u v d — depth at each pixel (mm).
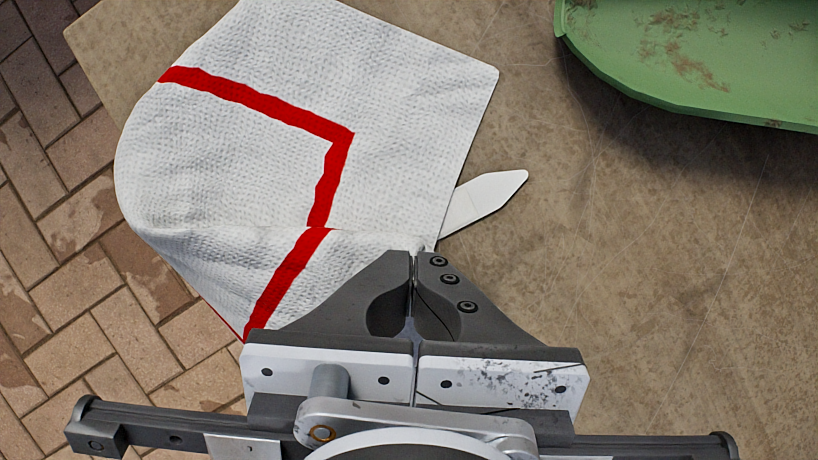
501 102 220
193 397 1083
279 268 208
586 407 237
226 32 206
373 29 216
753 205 225
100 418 127
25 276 1053
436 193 223
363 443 103
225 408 1089
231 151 221
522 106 221
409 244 201
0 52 993
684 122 220
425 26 217
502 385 129
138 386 1083
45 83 1001
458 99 219
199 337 1066
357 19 215
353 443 104
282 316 220
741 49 210
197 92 213
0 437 1106
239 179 224
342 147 222
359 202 224
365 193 224
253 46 209
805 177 223
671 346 233
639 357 234
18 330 1071
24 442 1106
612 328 232
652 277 229
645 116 220
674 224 226
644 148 222
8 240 1044
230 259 209
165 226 216
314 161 223
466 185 223
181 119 216
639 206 225
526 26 216
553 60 218
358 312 160
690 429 239
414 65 218
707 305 231
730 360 234
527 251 228
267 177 223
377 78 219
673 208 225
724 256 228
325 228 207
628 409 237
